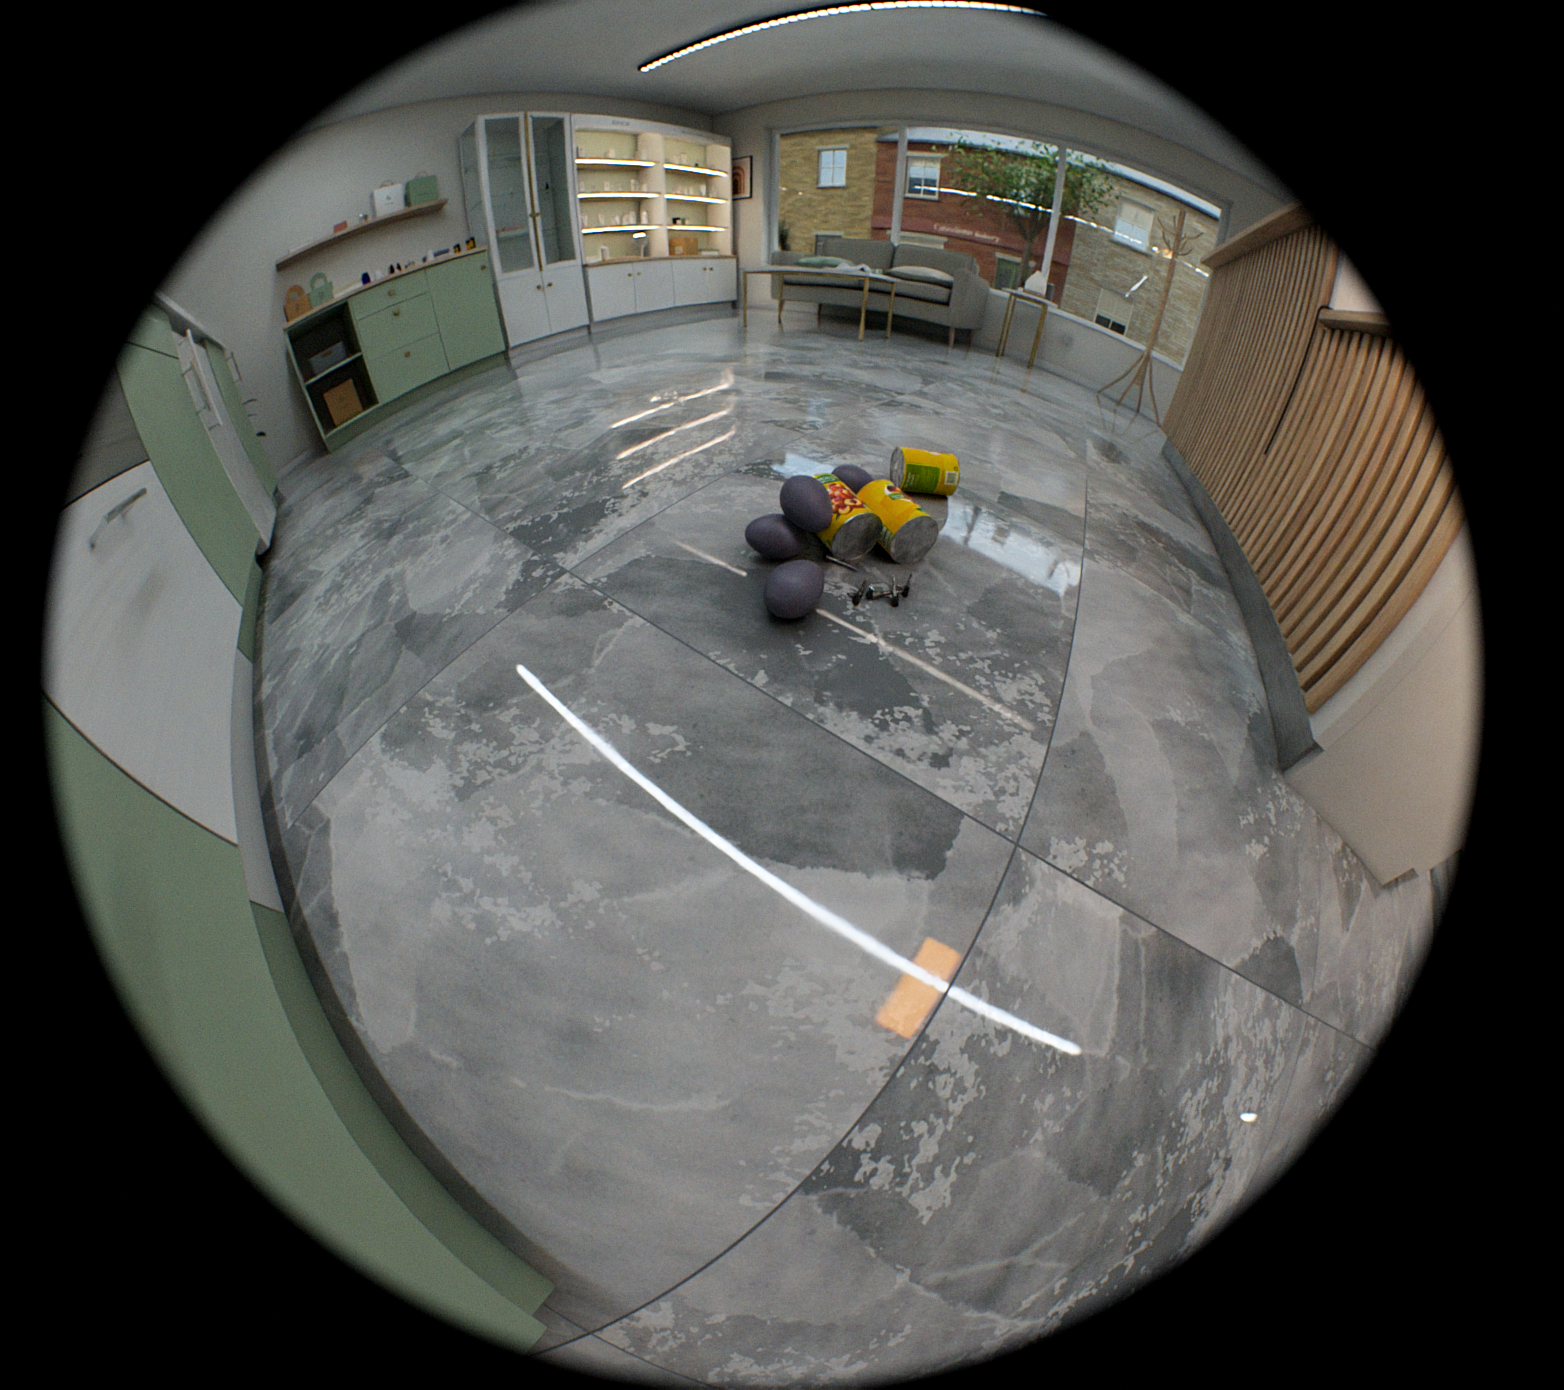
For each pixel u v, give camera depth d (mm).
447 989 220
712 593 489
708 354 1456
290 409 1193
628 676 414
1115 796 327
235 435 513
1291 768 295
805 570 427
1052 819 319
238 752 280
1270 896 217
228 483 416
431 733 366
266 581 599
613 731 376
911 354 1692
